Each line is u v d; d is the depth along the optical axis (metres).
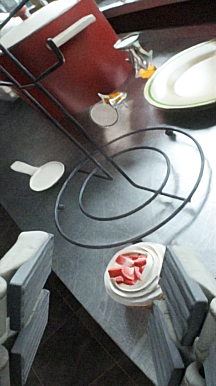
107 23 0.604
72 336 1.311
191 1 0.547
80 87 0.608
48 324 1.427
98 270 0.345
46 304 0.131
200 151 0.358
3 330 0.084
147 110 0.513
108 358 1.152
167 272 0.121
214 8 0.526
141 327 0.271
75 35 0.541
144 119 0.499
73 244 0.395
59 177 0.497
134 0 0.609
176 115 0.459
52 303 1.504
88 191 0.452
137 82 0.606
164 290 0.121
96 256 0.360
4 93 1.050
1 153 0.751
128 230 0.360
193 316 0.088
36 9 1.182
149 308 0.267
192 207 0.332
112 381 1.073
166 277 0.123
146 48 0.713
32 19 0.542
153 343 0.123
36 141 0.678
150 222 0.350
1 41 0.576
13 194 0.572
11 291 0.086
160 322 0.121
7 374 0.090
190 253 0.121
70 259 0.380
